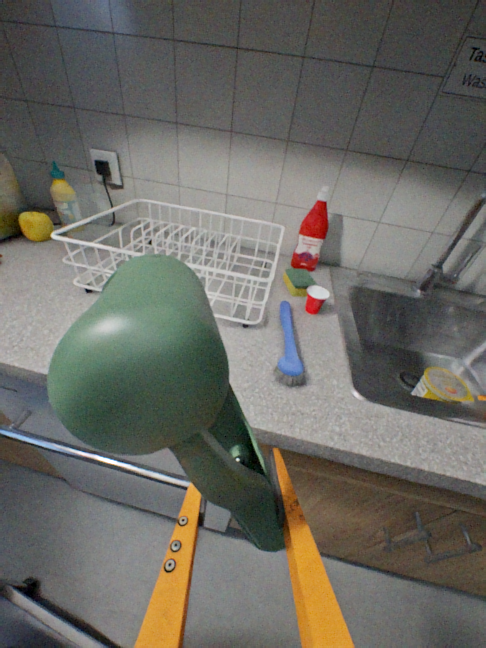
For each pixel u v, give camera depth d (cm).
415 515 49.2
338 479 47.7
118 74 60.9
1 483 98.3
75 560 84.4
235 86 58.1
